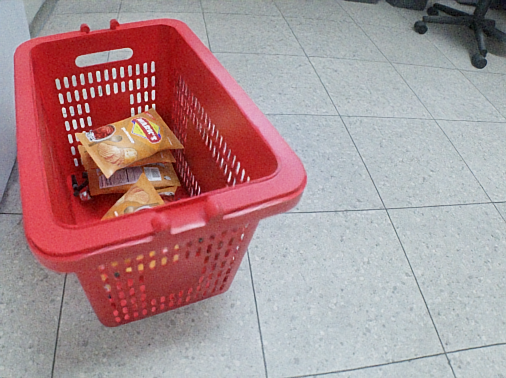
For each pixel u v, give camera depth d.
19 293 0.633
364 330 0.600
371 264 0.697
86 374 0.542
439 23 1.479
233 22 1.441
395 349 0.571
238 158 0.552
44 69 0.673
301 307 0.635
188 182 0.790
